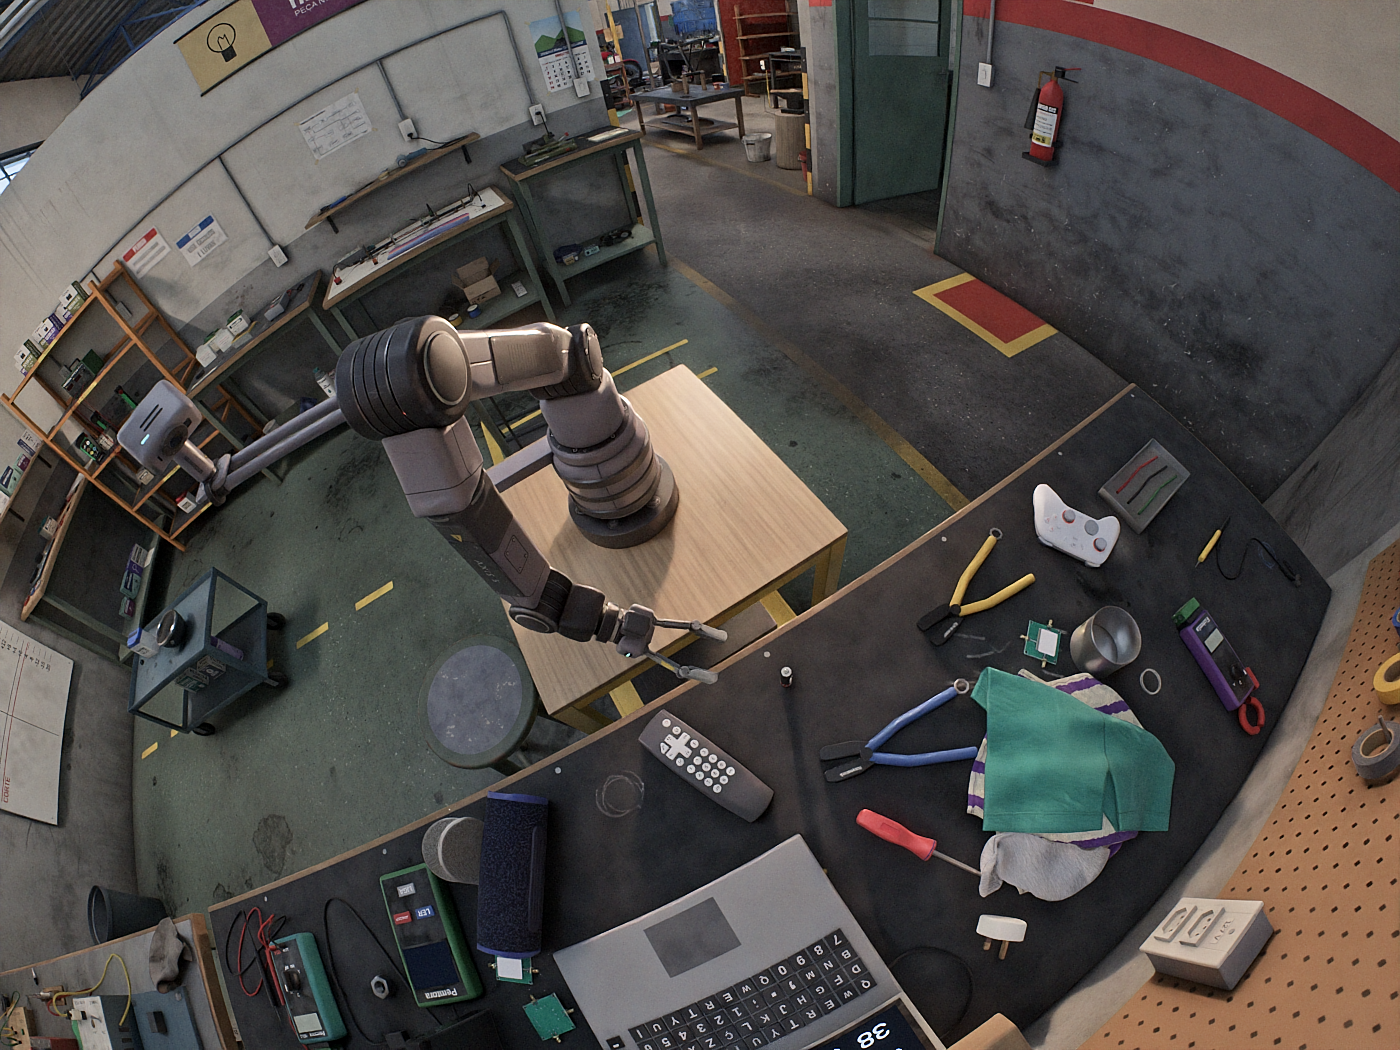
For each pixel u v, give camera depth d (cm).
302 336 236.6
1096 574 59.8
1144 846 39.8
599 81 215.1
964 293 238.4
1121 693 50.6
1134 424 72.5
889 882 45.7
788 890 45.7
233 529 234.4
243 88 117.3
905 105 254.7
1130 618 50.2
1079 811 40.6
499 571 42.4
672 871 50.0
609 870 50.8
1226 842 33.3
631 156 463.2
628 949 44.1
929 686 56.9
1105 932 35.8
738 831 51.6
